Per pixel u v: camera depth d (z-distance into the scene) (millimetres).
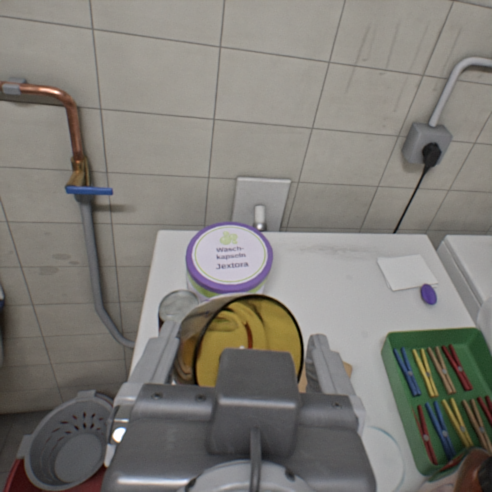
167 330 235
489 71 805
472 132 896
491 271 861
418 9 699
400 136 865
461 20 726
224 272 582
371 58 740
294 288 715
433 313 736
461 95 828
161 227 901
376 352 647
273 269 740
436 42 744
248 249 627
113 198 828
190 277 581
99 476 1183
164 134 758
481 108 859
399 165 917
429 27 723
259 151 822
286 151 835
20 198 787
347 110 800
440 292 781
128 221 873
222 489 120
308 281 735
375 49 730
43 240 862
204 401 165
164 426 147
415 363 643
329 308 697
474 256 889
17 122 693
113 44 643
